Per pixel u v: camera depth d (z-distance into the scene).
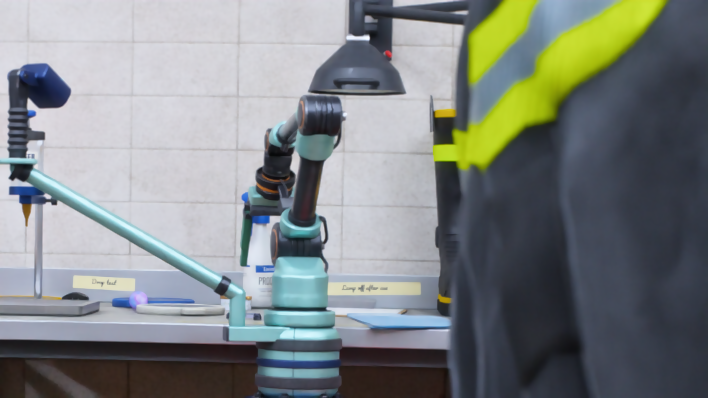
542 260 1.105
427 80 4.034
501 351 1.207
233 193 4.093
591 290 1.052
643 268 1.049
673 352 1.045
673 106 1.037
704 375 1.036
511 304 1.121
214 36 4.067
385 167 4.058
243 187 4.090
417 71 4.035
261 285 3.930
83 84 4.101
